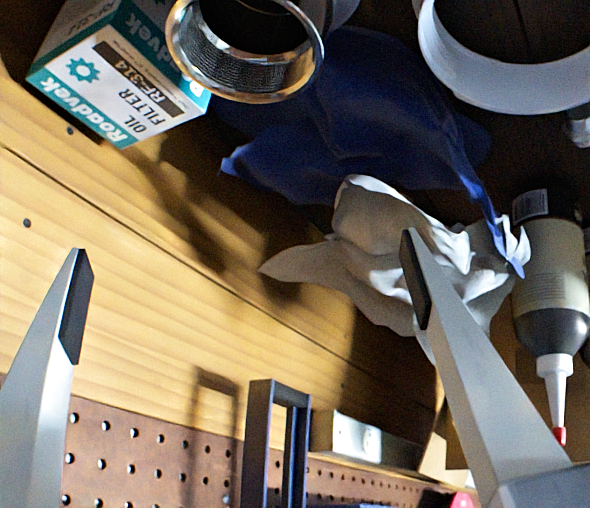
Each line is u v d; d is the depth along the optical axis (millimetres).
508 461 121
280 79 279
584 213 625
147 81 256
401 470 739
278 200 525
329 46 343
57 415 99
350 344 667
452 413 141
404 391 827
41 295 258
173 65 261
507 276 464
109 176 310
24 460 83
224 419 425
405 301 441
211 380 413
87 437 286
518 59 397
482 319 481
